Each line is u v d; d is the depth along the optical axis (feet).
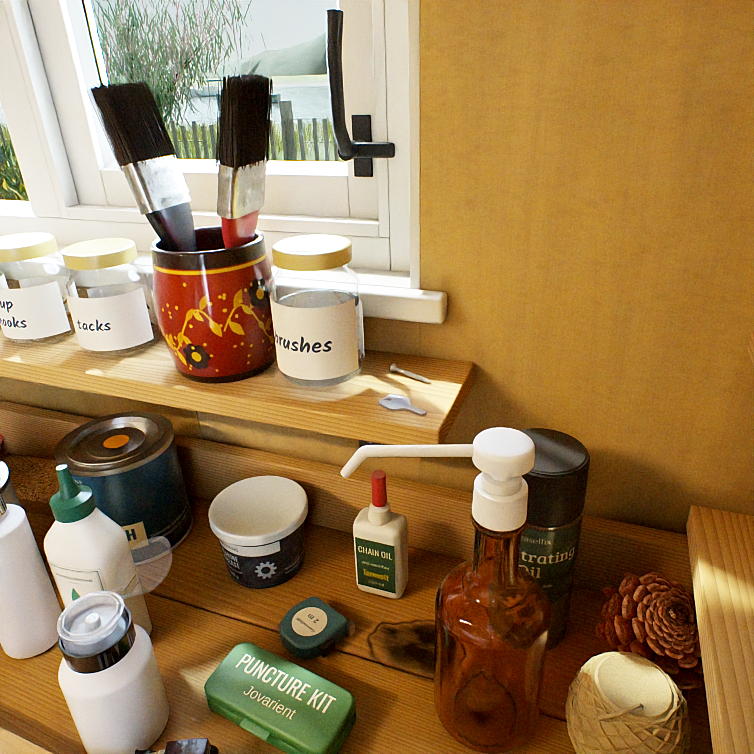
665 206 1.376
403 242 1.788
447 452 1.135
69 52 1.989
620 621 1.457
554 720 1.452
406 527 1.722
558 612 1.570
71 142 2.143
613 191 1.400
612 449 1.684
